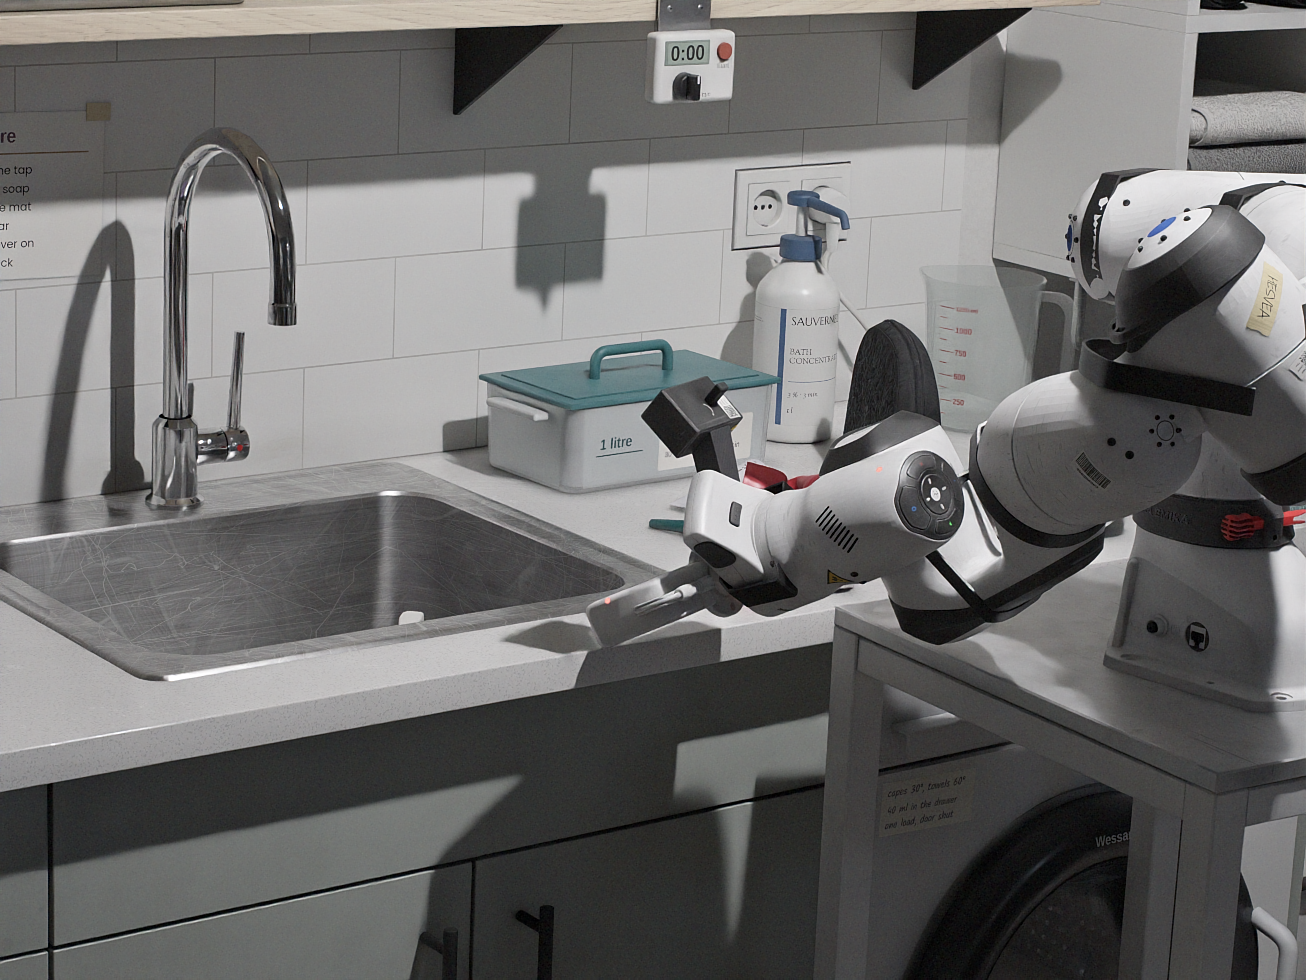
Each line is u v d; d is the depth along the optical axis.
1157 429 2.211
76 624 2.616
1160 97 3.394
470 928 2.663
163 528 2.935
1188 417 2.217
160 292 3.011
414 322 3.186
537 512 3.028
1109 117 3.458
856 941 2.762
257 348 3.087
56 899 2.417
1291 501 2.223
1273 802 2.374
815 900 2.881
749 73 3.364
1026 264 3.587
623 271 3.324
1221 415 2.204
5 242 2.905
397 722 2.567
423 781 2.595
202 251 3.028
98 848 2.429
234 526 2.979
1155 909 2.952
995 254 3.626
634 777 2.725
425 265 3.179
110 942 2.454
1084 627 2.677
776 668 2.792
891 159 3.505
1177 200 2.459
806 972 2.894
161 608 2.947
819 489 2.459
